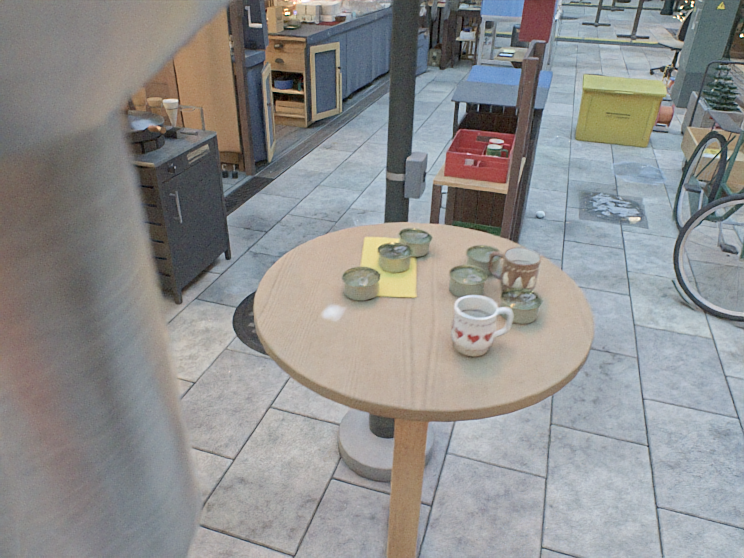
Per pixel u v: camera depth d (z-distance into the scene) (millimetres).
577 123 5962
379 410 931
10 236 140
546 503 2074
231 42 4643
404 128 1605
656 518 2032
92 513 189
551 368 1008
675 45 8276
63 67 110
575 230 4021
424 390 953
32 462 167
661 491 2128
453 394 946
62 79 114
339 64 5941
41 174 142
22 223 141
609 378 2672
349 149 5434
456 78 8245
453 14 8802
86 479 183
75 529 187
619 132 5658
